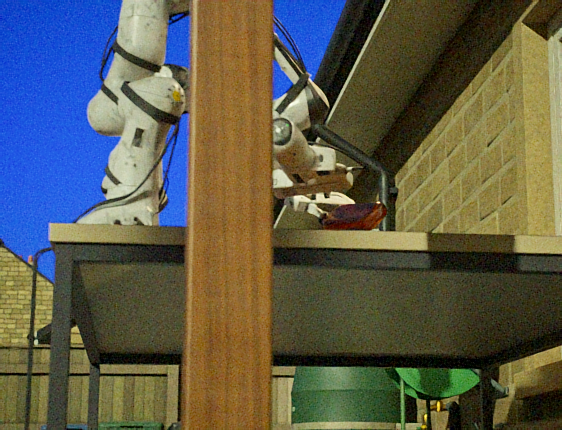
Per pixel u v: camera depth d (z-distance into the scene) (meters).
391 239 2.252
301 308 2.993
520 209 4.532
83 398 12.339
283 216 9.353
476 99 5.221
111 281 2.605
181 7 2.926
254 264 1.475
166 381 12.459
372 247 2.244
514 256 2.282
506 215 4.734
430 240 2.260
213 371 1.443
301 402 6.032
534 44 4.582
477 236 2.272
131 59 2.806
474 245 2.267
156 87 2.722
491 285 2.643
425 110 6.193
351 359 4.075
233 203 1.488
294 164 3.013
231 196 1.489
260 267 1.475
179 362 4.008
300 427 6.009
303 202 3.317
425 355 4.034
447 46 5.765
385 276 2.537
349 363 4.072
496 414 4.797
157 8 2.841
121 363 3.987
